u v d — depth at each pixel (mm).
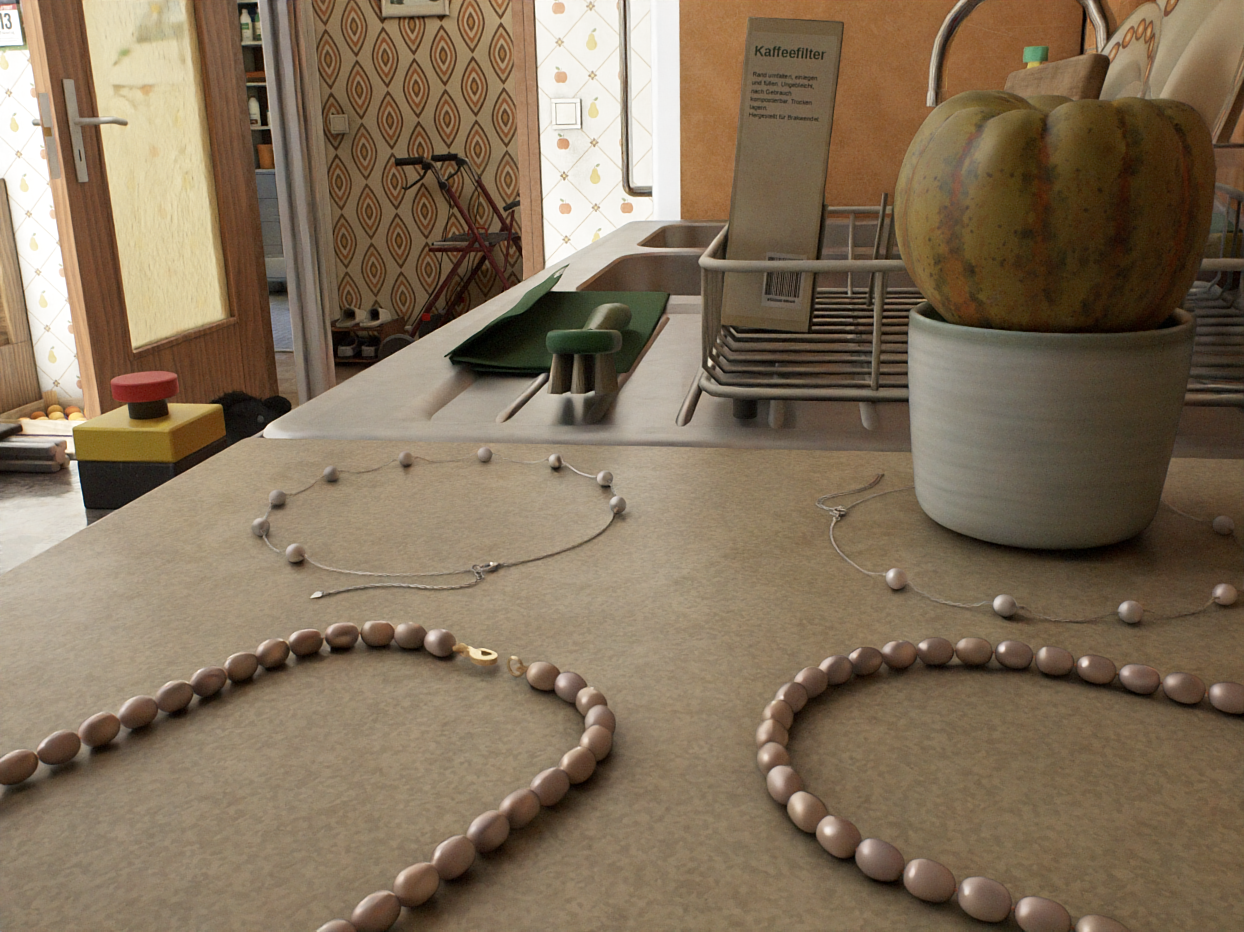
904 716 266
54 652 309
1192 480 431
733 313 655
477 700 278
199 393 3129
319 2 5041
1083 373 333
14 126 3457
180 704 274
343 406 581
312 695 282
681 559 365
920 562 358
